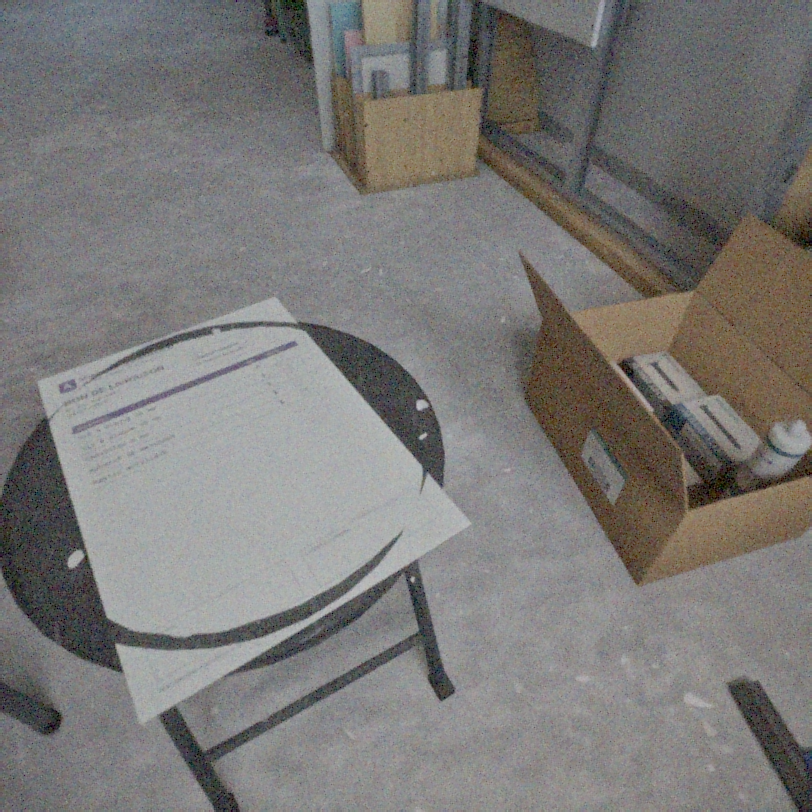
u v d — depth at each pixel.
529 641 0.743
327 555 0.336
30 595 0.318
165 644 0.298
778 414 0.851
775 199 1.008
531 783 0.629
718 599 0.783
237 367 0.454
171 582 0.324
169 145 1.928
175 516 0.355
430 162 1.660
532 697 0.694
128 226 1.525
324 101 1.741
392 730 0.668
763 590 0.792
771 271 0.846
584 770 0.638
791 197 1.027
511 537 0.854
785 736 0.648
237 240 1.471
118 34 3.077
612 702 0.689
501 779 0.632
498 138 1.790
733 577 0.807
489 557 0.830
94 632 0.302
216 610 0.312
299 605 0.315
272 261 1.398
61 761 0.639
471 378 1.102
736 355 0.910
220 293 1.301
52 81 2.470
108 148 1.913
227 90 2.352
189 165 1.808
